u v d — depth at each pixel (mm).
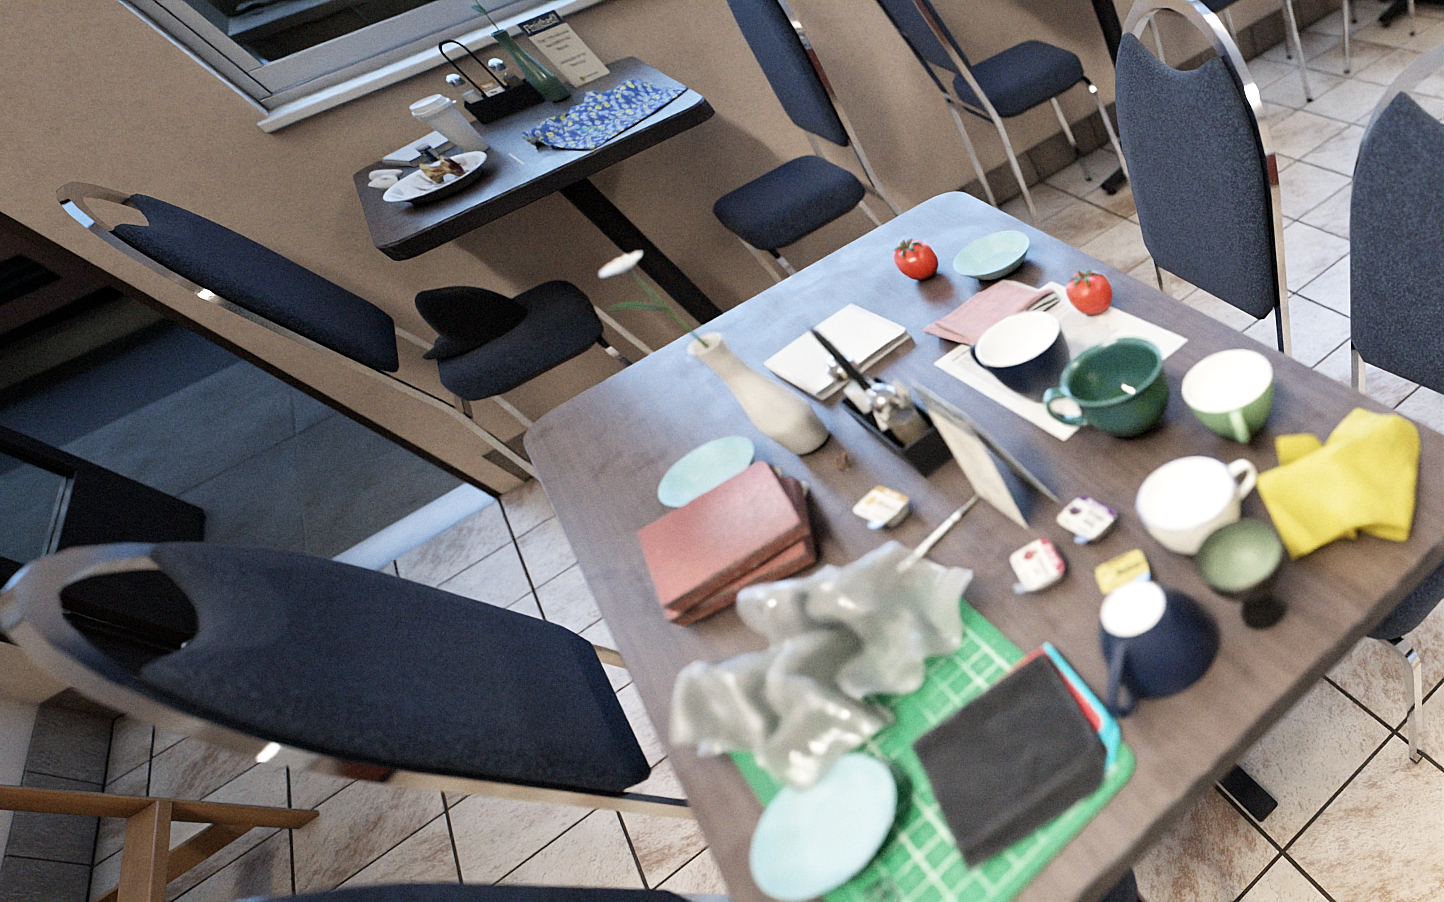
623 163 2013
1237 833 1272
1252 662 564
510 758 743
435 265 1875
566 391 2187
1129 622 516
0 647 1722
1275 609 573
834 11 2149
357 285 1804
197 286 1350
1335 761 1318
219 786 1716
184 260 1343
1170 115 1046
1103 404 659
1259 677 555
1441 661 1397
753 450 784
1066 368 697
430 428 2027
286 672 641
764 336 963
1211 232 1138
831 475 775
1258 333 2069
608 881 1413
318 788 1664
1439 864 1191
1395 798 1263
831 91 1812
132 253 1302
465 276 1921
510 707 791
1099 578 620
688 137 2076
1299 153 2632
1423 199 844
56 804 1319
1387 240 915
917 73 2372
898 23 2114
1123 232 2511
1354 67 2971
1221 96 955
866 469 772
